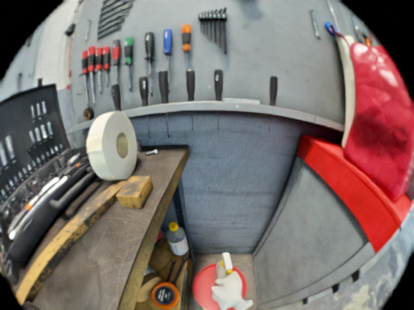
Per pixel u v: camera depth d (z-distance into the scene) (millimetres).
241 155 468
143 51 264
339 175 216
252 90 319
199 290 503
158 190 223
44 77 166
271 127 400
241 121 402
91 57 227
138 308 347
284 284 374
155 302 343
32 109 149
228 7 164
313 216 317
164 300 358
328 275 175
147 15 180
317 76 244
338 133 356
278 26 178
